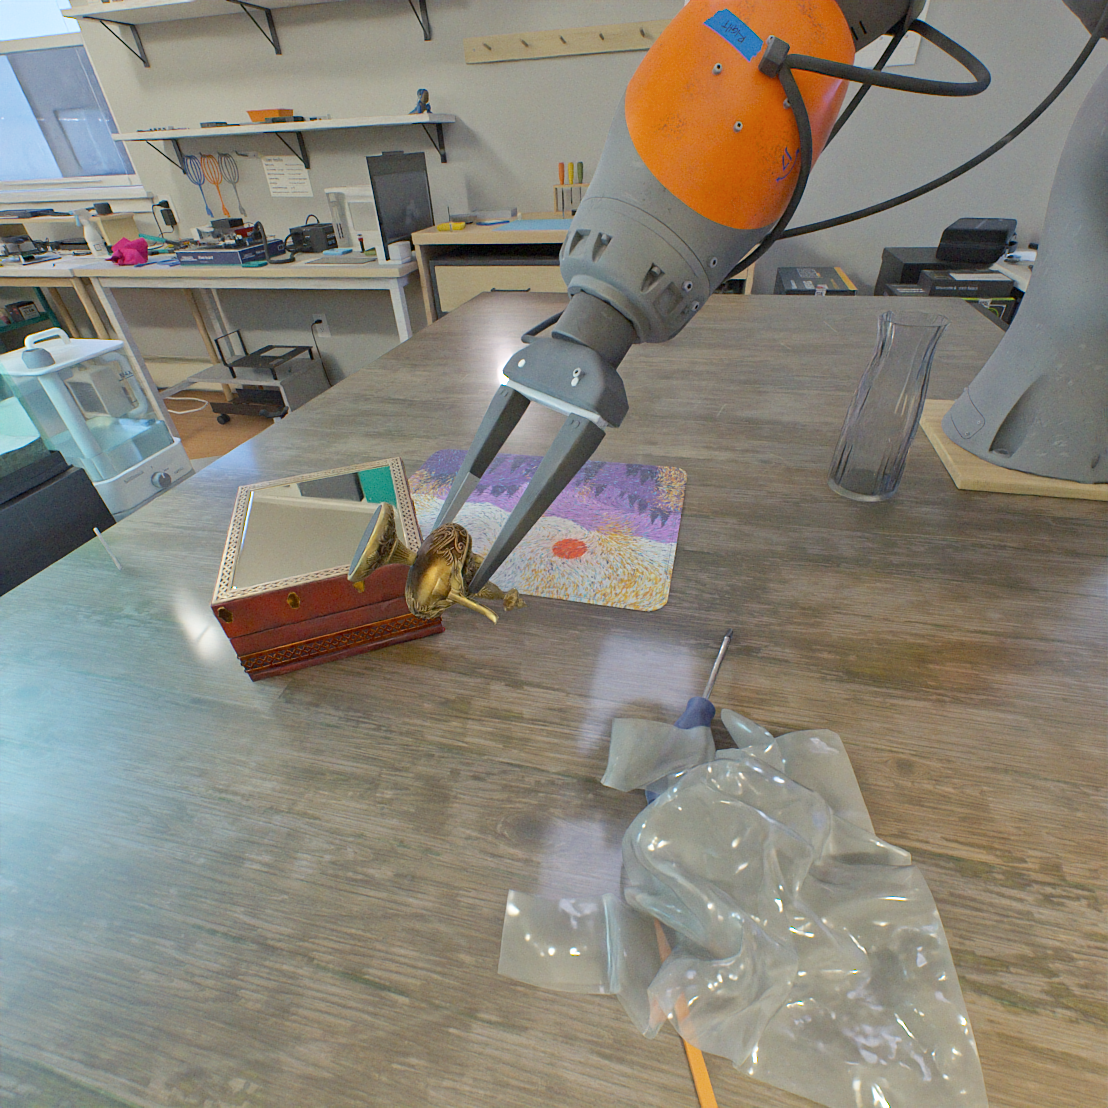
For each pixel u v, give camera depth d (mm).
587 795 396
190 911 347
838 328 1266
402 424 936
